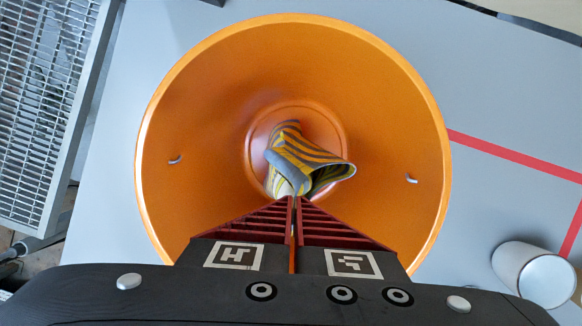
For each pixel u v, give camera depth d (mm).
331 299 79
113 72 520
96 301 73
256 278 86
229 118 421
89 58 744
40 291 77
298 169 247
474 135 524
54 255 1412
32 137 775
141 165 255
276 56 316
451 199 536
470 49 509
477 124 522
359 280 89
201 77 280
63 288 78
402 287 87
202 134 360
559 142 523
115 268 87
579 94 515
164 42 514
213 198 385
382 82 290
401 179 329
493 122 521
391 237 308
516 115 519
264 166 527
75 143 785
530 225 539
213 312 72
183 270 87
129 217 545
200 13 508
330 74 355
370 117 381
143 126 252
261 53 299
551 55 509
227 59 282
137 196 258
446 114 521
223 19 509
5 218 789
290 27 252
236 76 331
